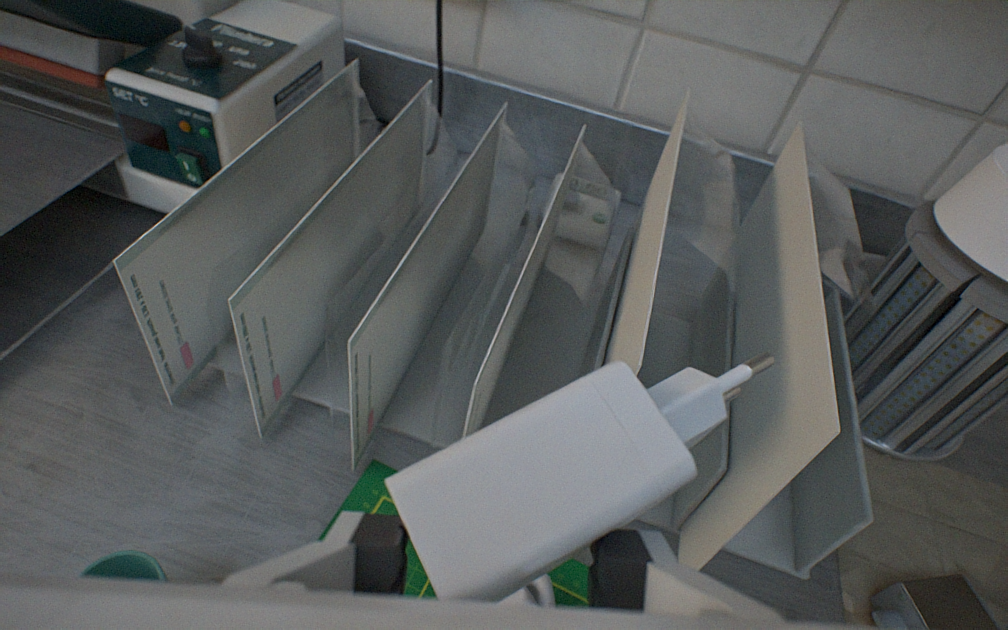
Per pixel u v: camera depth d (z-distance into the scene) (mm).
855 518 346
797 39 531
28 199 441
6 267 473
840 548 413
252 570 103
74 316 451
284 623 76
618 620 82
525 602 320
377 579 118
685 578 111
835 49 528
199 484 378
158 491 372
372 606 82
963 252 382
